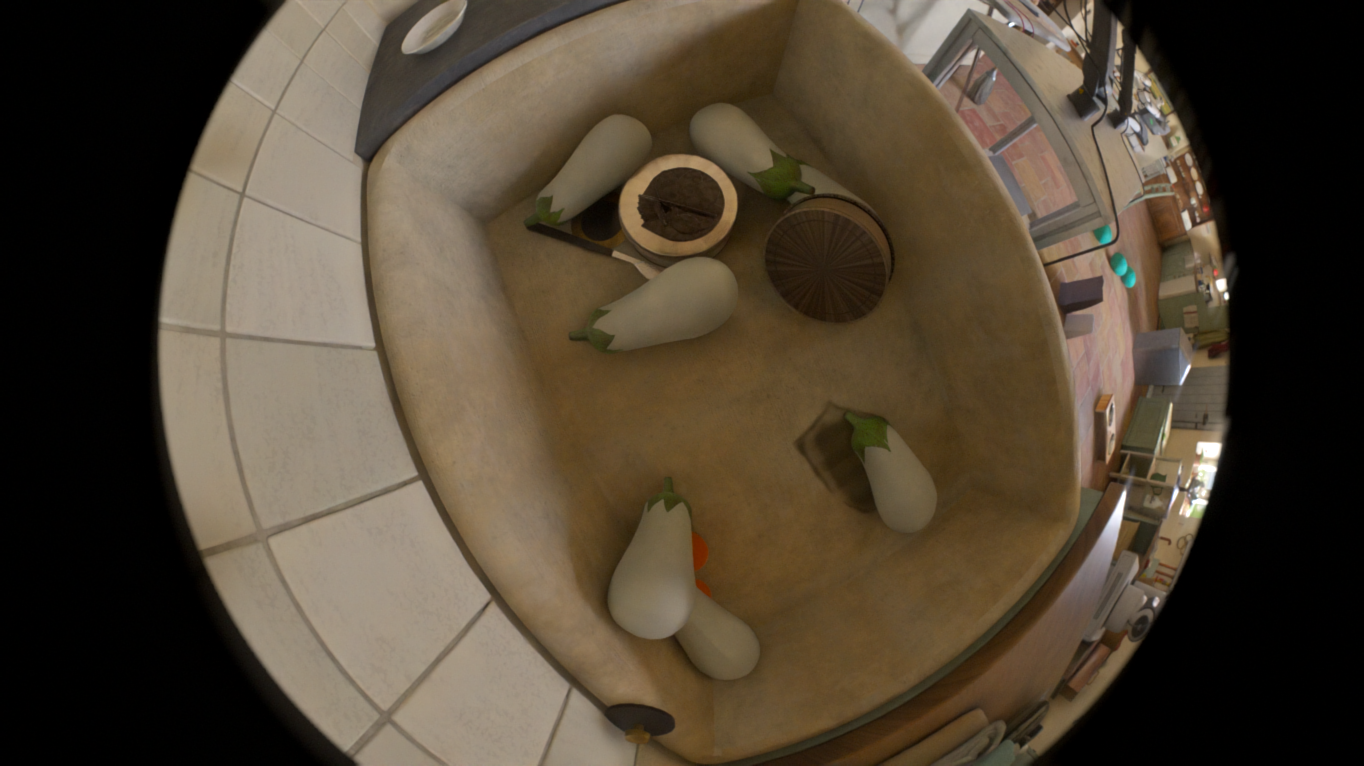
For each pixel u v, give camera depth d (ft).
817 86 1.011
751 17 0.790
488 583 0.603
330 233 0.474
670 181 1.088
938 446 1.200
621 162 1.042
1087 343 3.441
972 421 1.086
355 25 0.379
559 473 0.976
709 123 1.036
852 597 1.059
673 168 1.099
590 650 0.586
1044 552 0.579
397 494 0.476
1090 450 3.315
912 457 1.021
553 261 1.241
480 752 0.175
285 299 0.311
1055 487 0.640
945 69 1.213
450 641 0.361
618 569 0.808
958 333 1.016
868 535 1.179
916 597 0.853
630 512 1.188
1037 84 0.667
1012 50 0.679
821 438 1.204
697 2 0.687
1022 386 0.762
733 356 1.221
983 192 0.656
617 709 0.522
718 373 1.218
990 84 3.053
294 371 0.312
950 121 0.639
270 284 0.266
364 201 0.662
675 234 1.086
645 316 1.028
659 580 0.743
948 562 0.903
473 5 0.623
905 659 0.617
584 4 0.641
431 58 0.603
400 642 0.256
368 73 0.594
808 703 0.636
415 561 0.422
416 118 0.637
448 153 0.790
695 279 0.982
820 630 0.969
